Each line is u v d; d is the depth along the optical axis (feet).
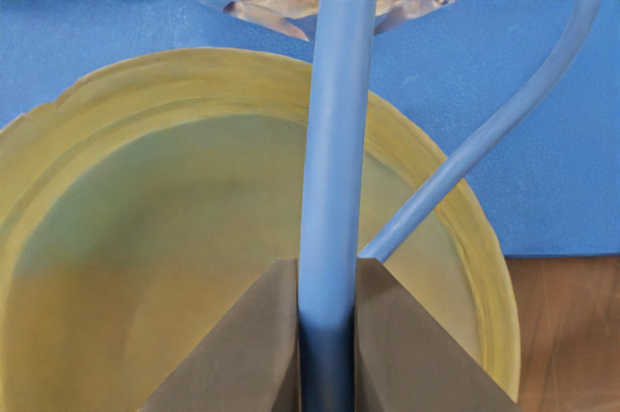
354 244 0.377
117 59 1.112
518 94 0.891
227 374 0.350
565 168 1.081
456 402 0.337
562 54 0.909
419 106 1.095
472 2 1.107
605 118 1.086
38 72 1.113
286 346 0.362
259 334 0.368
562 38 0.918
